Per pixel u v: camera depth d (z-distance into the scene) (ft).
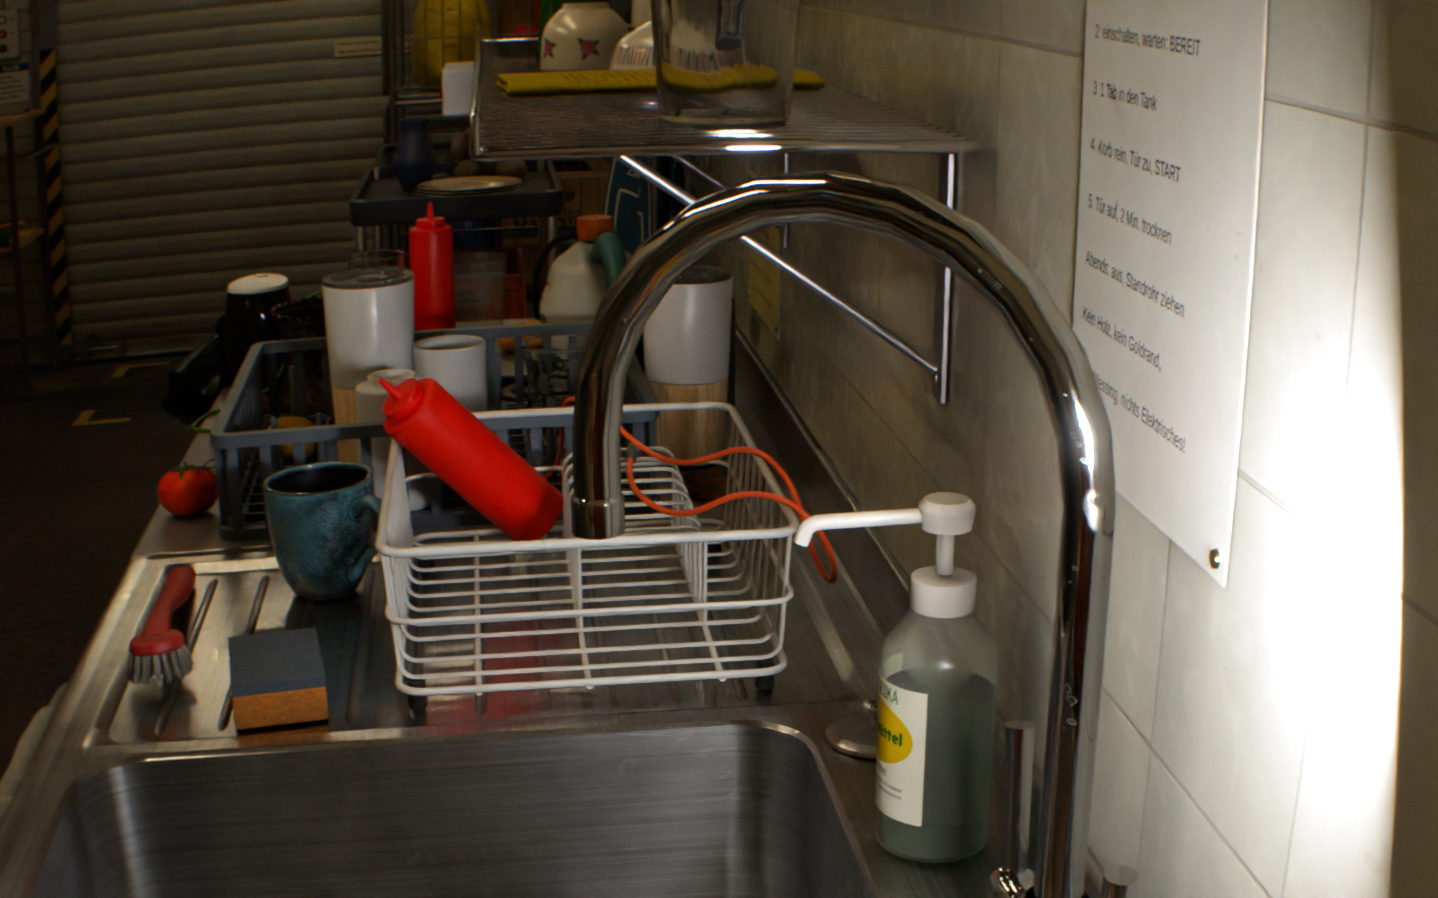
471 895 3.960
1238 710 2.329
